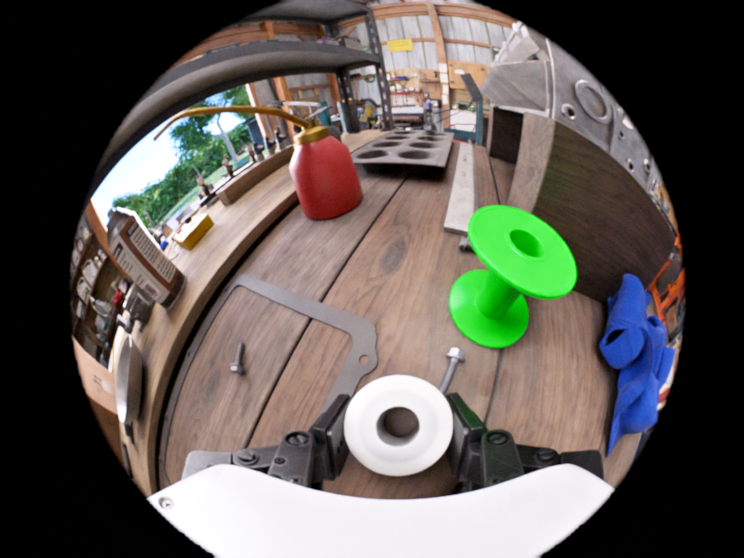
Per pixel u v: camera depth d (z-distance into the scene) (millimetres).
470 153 336
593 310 110
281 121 2047
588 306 114
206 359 142
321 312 154
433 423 71
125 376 86
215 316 171
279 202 255
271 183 332
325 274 179
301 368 131
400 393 81
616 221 53
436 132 399
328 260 189
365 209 234
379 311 150
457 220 191
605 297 102
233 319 166
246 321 162
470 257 167
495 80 78
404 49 1299
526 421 84
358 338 137
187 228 257
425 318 141
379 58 258
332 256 192
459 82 1539
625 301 63
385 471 60
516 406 93
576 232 89
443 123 2454
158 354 128
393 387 83
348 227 216
